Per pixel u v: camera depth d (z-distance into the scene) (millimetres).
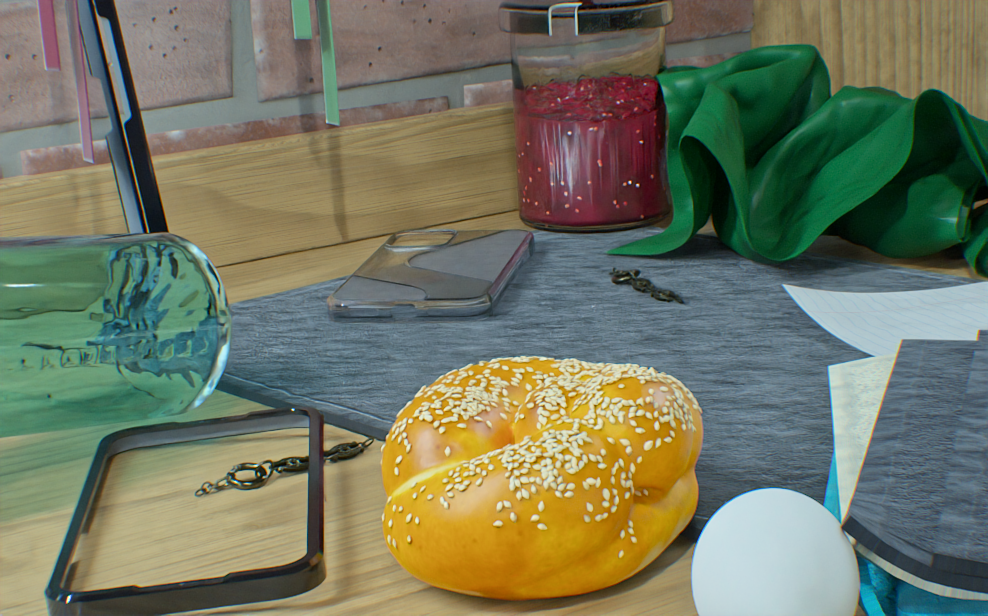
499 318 844
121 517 637
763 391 717
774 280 883
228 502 646
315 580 556
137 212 913
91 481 647
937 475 559
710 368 750
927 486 550
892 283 865
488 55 1085
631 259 941
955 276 872
